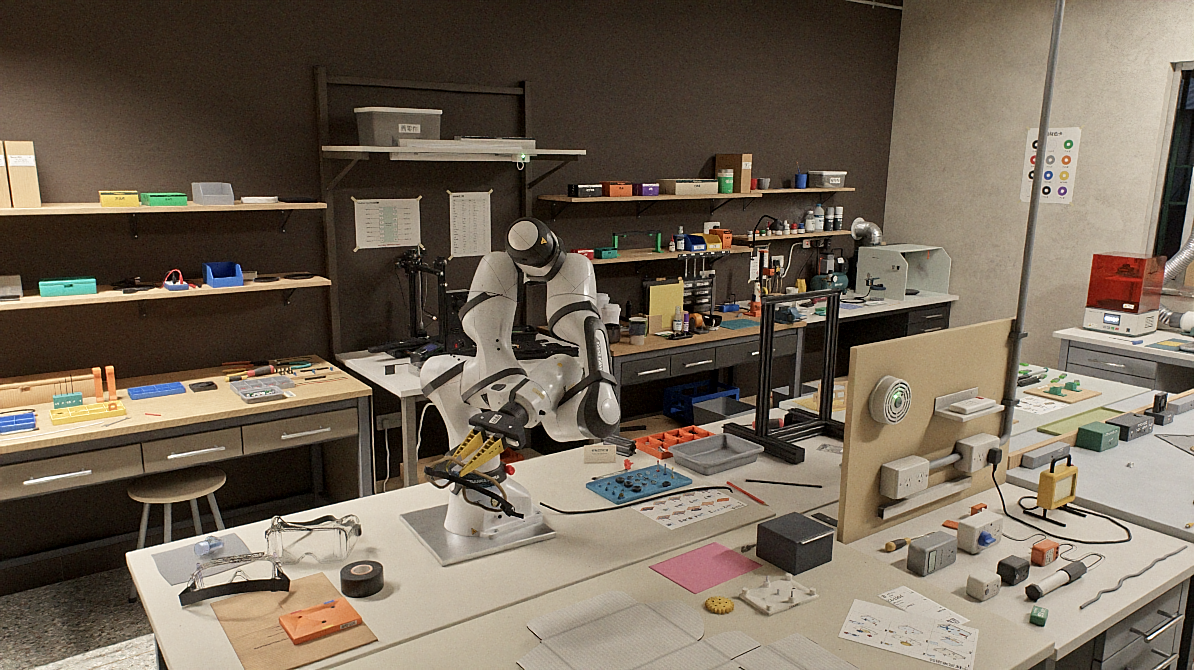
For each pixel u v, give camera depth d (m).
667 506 2.088
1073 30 4.754
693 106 4.688
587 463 2.371
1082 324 4.882
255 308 3.510
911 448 2.032
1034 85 4.952
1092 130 4.729
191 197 3.300
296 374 3.283
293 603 1.619
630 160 4.500
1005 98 5.094
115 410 2.798
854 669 1.437
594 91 4.292
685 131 4.685
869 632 1.552
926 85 5.494
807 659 1.462
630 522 1.996
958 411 2.034
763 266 4.948
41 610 3.078
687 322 4.207
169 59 3.178
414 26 3.694
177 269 3.315
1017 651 1.505
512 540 1.864
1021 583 1.785
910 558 1.817
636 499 2.125
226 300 3.439
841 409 2.905
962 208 5.386
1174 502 2.170
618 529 1.958
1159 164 4.542
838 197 5.536
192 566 1.766
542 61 4.089
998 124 5.144
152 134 3.188
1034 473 2.349
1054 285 4.983
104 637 2.910
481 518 1.875
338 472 3.593
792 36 5.037
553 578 1.730
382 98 3.666
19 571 3.190
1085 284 4.845
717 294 5.049
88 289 2.965
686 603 1.642
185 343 3.378
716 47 4.710
